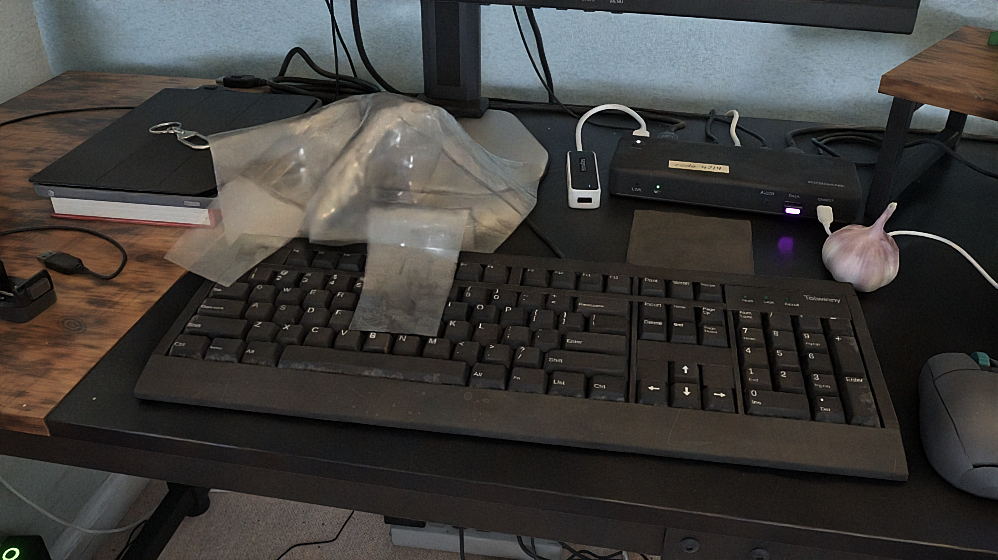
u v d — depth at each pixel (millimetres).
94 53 1100
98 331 559
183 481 512
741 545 450
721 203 714
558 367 498
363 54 858
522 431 465
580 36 972
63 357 534
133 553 1219
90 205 692
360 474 458
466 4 827
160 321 570
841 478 448
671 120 883
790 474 451
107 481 1345
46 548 1120
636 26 954
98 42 1090
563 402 477
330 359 501
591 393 480
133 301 591
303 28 1029
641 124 837
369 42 1023
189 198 661
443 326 534
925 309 591
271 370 499
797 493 439
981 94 616
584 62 987
